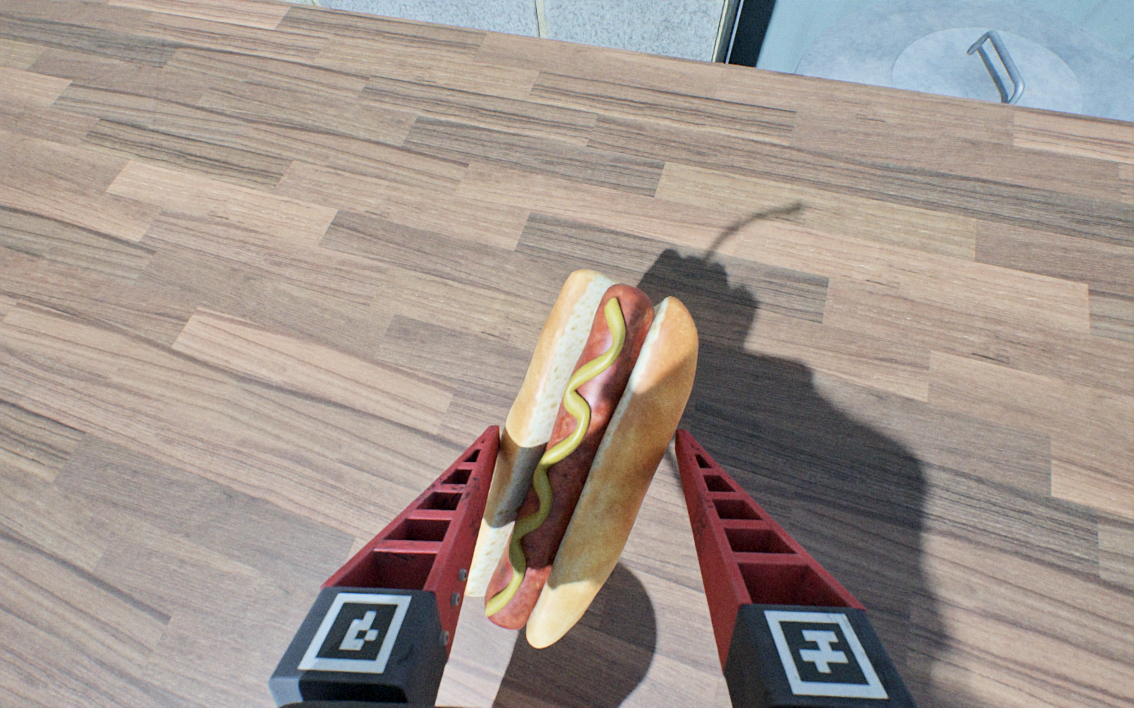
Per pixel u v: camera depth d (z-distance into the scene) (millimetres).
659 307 186
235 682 278
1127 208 337
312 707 88
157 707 277
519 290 357
